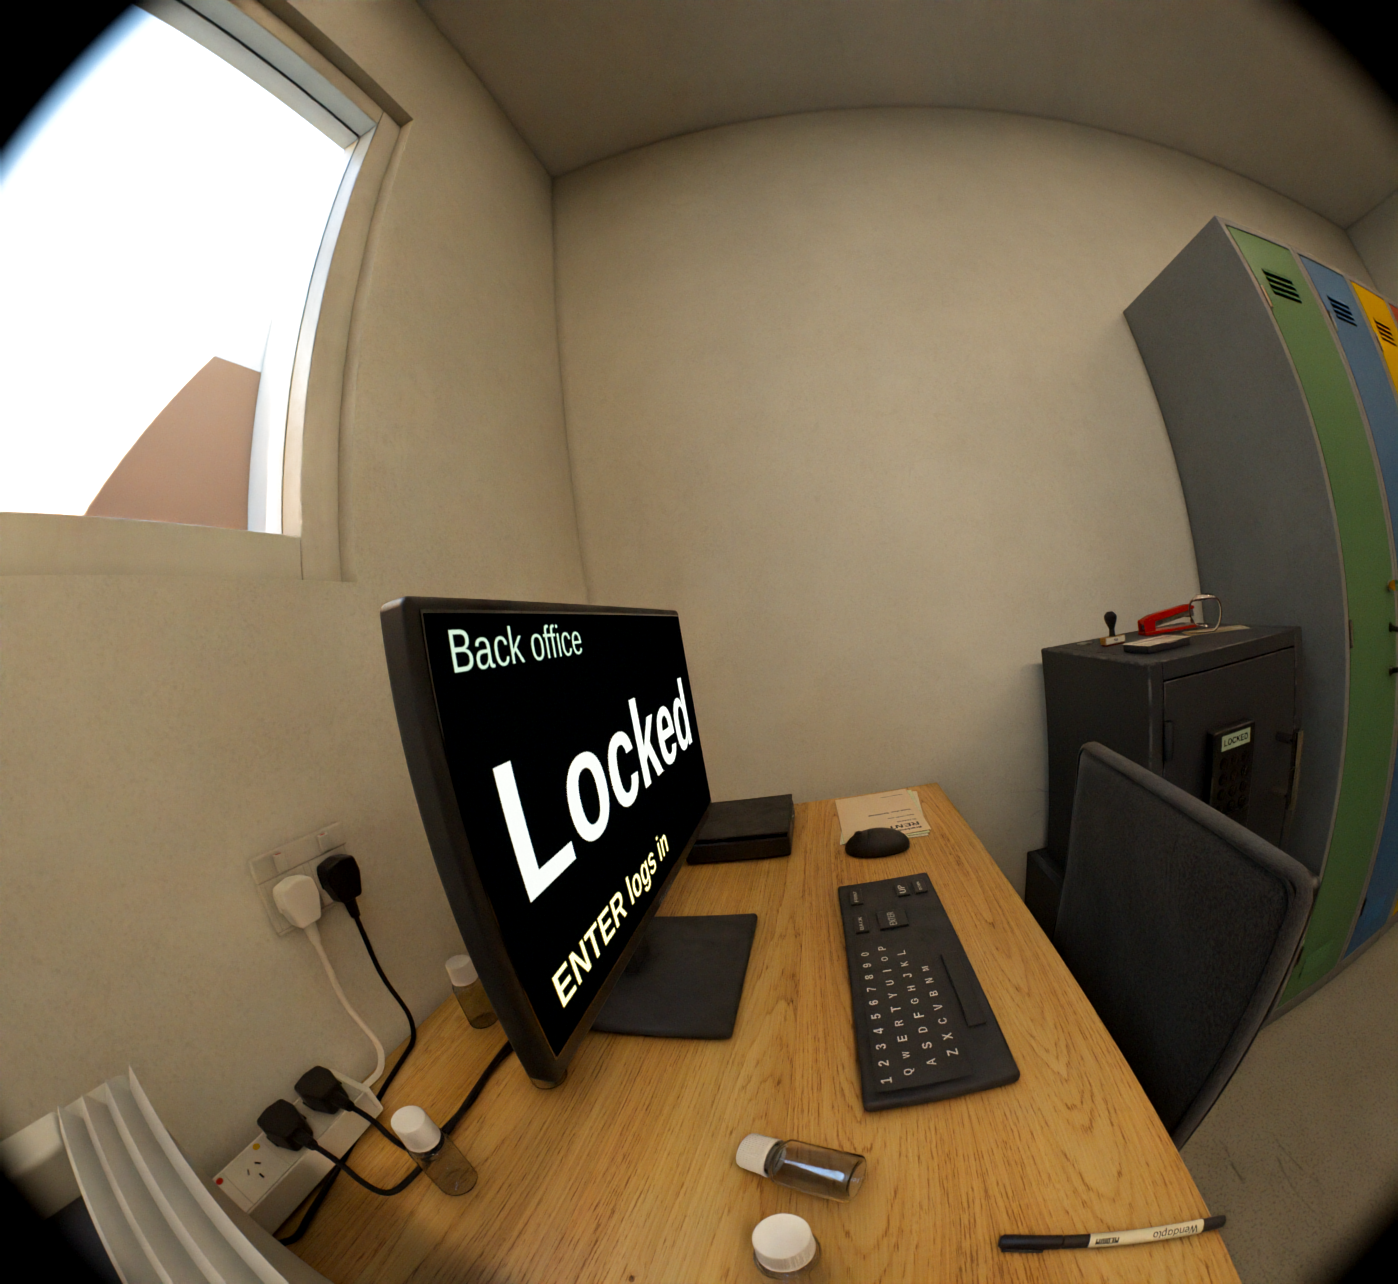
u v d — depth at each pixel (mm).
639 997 440
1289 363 362
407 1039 367
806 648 1023
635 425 1048
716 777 1082
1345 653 391
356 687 449
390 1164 198
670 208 978
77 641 145
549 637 351
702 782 705
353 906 355
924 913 500
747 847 770
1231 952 195
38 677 109
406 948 427
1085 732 736
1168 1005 254
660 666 602
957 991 354
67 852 110
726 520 1030
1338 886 394
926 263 883
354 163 376
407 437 553
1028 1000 325
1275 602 572
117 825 161
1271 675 473
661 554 1062
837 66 672
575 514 1086
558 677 355
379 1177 181
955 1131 219
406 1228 141
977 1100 241
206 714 265
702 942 534
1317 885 149
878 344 932
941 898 541
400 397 534
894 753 1007
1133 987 322
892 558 974
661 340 1019
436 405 614
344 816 399
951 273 874
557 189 1026
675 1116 287
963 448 923
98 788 151
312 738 380
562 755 342
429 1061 338
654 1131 272
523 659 312
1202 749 514
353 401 453
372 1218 139
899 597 979
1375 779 366
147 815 190
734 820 843
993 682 955
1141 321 732
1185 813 305
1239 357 483
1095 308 805
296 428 404
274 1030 233
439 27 342
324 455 437
